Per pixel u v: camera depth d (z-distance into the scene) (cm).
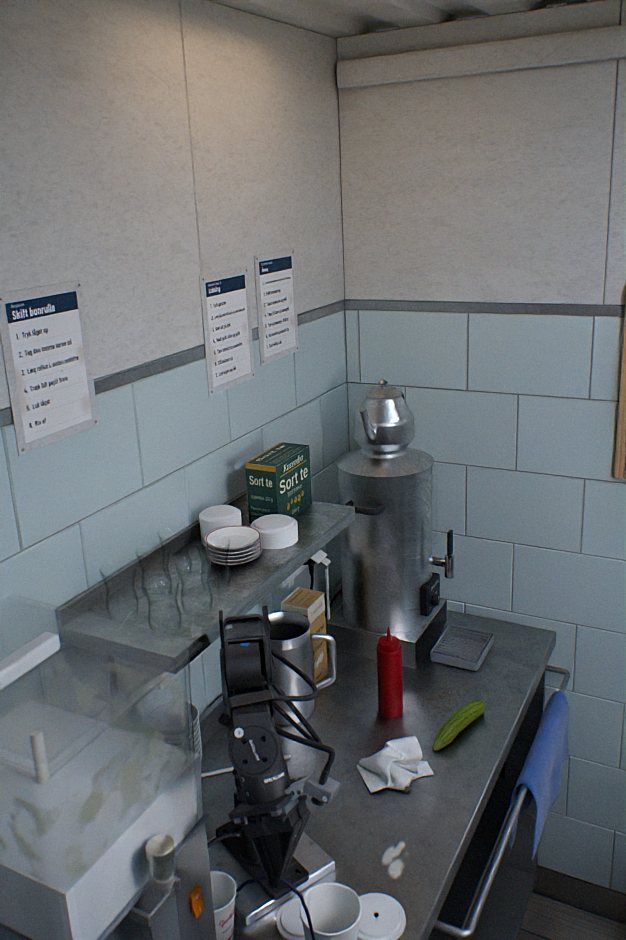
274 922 132.5
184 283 158.2
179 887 100.9
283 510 171.4
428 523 199.8
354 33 200.1
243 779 104.0
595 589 210.3
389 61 193.9
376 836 148.9
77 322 133.3
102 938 92.7
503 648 206.4
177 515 163.5
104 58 133.5
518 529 215.7
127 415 147.1
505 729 176.1
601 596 210.1
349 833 149.9
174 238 154.1
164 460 158.0
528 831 232.3
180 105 151.9
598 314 191.6
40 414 128.2
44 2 121.5
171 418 158.6
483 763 166.2
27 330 124.2
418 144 200.4
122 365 144.6
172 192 152.3
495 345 205.1
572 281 192.3
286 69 183.7
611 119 179.2
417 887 137.7
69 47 126.6
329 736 176.7
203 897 112.2
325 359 214.8
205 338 165.5
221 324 170.0
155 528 157.5
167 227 152.0
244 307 177.2
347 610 208.1
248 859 140.7
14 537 126.4
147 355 150.4
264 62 175.5
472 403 212.1
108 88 135.0
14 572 127.1
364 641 204.6
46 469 130.9
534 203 191.5
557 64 178.2
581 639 215.9
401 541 195.6
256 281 180.5
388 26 204.2
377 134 204.4
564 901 241.0
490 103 190.0
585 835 231.6
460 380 211.9
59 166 127.2
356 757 169.8
